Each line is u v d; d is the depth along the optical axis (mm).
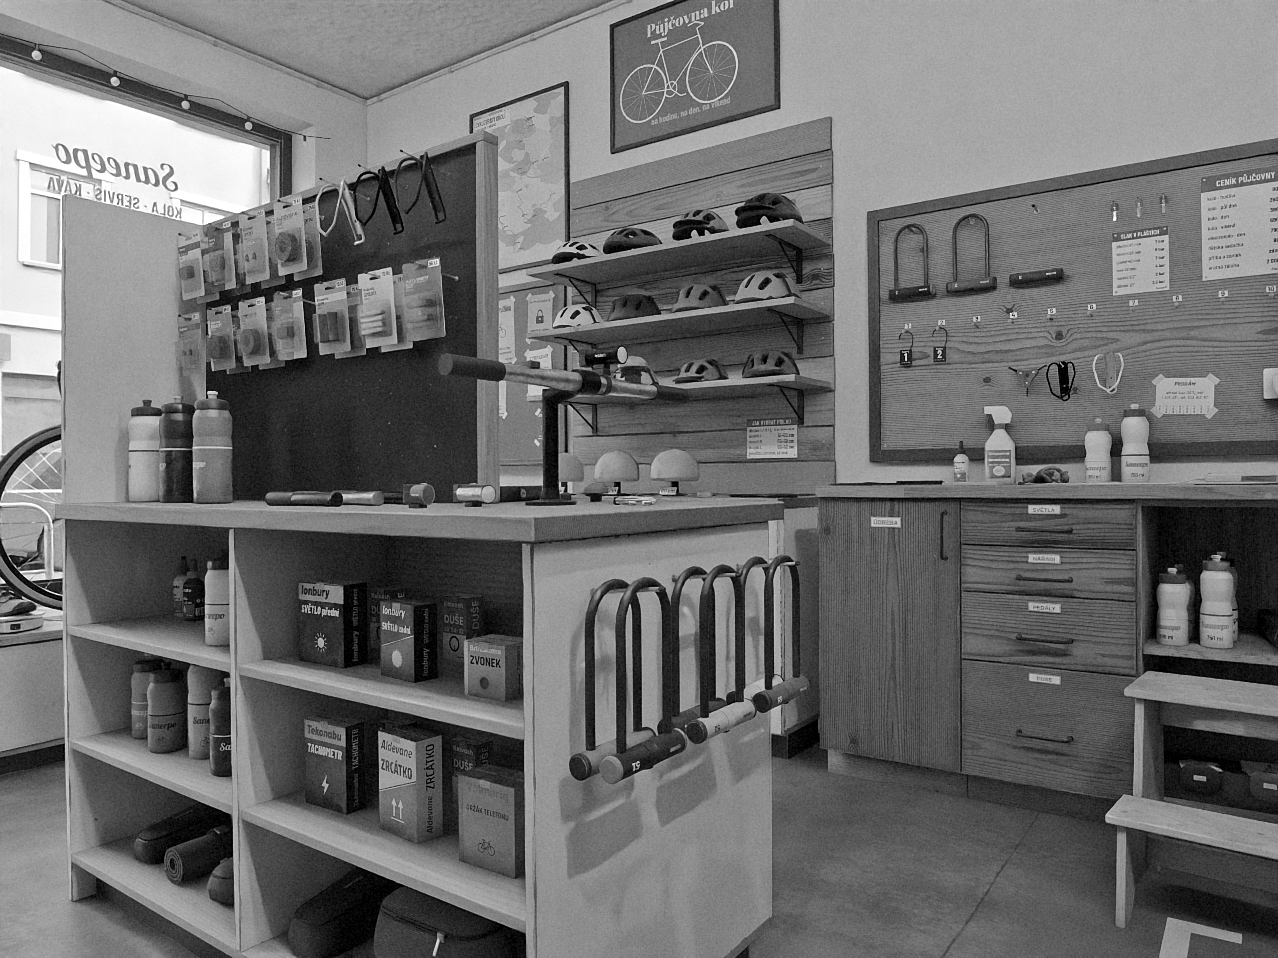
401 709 1253
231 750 1508
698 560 1422
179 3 3723
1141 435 2526
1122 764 2215
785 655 2836
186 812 1931
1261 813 2074
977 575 2424
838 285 3175
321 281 1881
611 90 3744
